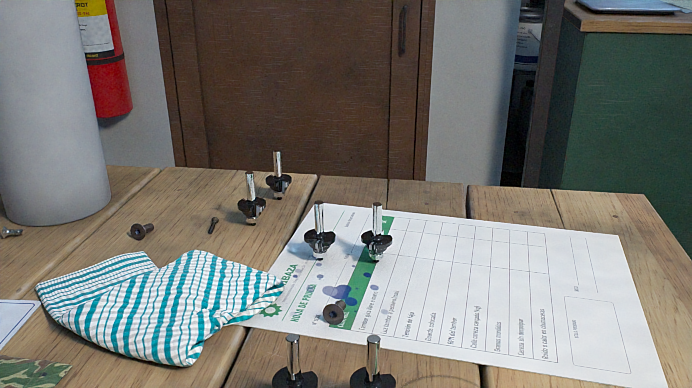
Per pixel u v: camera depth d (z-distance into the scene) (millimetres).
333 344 418
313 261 517
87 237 567
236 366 399
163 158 2141
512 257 523
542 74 1543
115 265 502
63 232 566
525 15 2459
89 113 576
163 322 412
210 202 625
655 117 1549
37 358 405
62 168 561
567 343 418
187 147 2110
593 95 1547
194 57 1967
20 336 426
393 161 2024
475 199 631
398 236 557
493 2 1768
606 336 425
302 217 596
